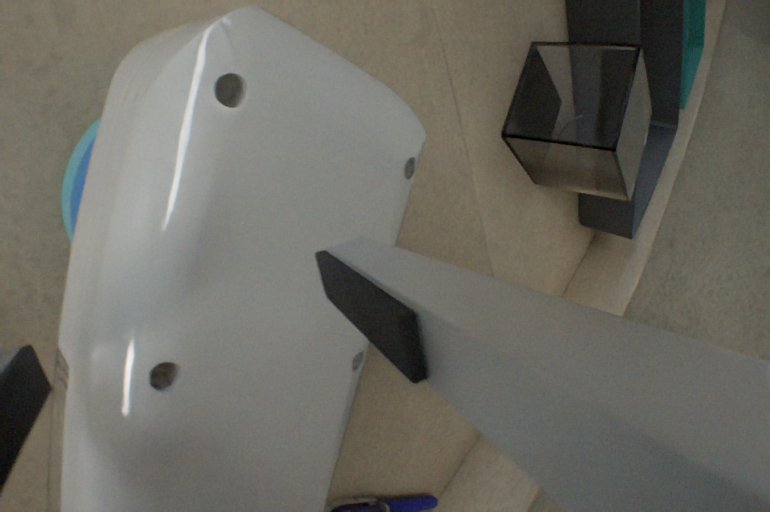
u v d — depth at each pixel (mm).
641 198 473
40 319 112
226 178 71
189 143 66
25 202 103
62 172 109
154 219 66
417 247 247
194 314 72
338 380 105
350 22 175
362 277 56
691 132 635
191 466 77
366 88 95
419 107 221
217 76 66
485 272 318
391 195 104
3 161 96
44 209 107
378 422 258
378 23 186
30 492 114
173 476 75
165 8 119
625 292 454
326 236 92
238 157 72
